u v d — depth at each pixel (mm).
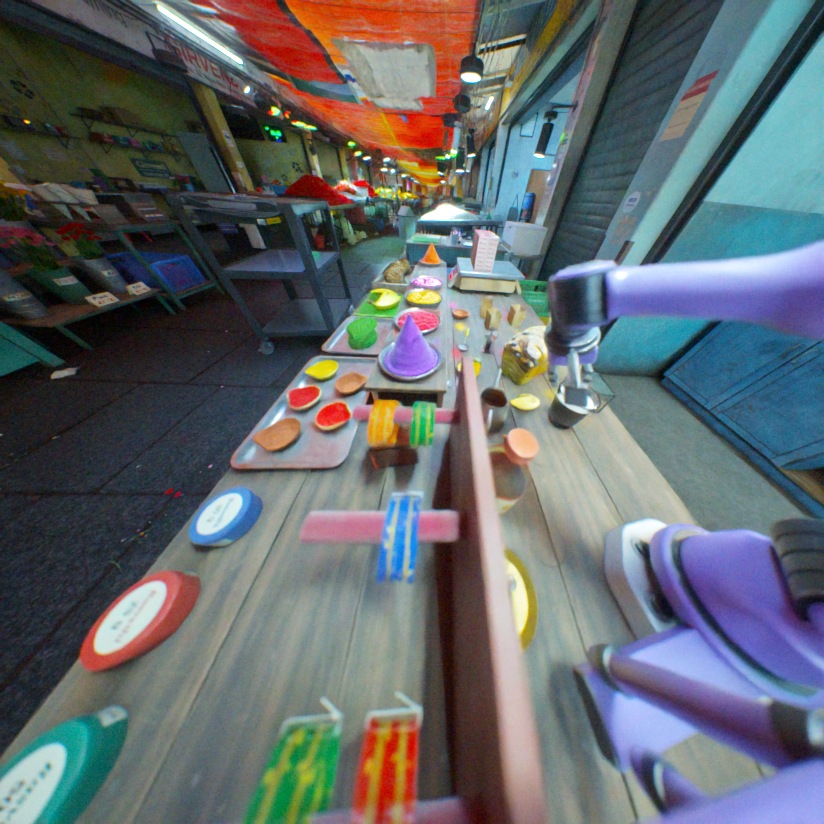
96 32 2048
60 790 146
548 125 1637
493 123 4413
